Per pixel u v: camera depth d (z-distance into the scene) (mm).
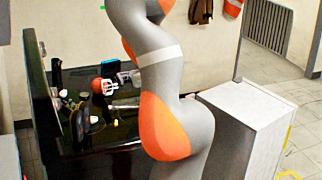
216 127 2133
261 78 4414
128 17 989
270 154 2180
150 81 1000
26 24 2679
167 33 1020
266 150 2102
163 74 990
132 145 1412
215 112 2104
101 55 3120
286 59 5050
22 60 2812
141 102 1021
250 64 4764
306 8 4495
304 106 3881
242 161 2039
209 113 1048
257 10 5322
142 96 1021
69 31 2880
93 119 1484
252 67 4683
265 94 2254
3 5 1919
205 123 1019
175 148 976
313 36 4317
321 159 3040
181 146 981
